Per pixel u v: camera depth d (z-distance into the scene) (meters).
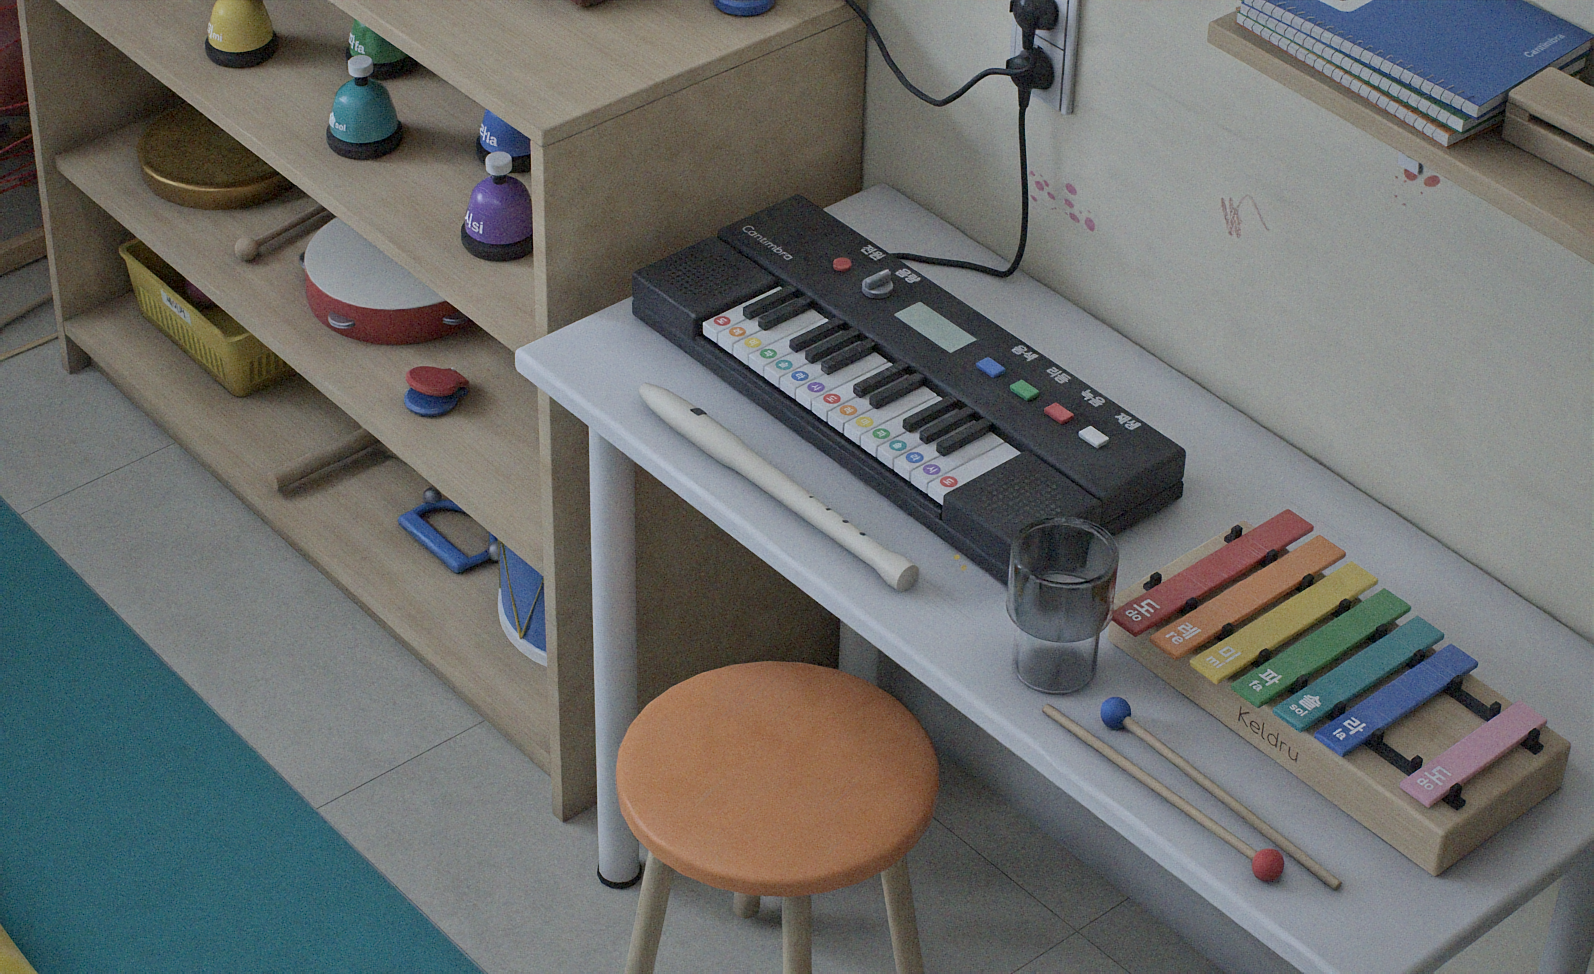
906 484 2.600
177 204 3.520
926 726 3.301
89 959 3.034
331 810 3.212
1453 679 2.367
